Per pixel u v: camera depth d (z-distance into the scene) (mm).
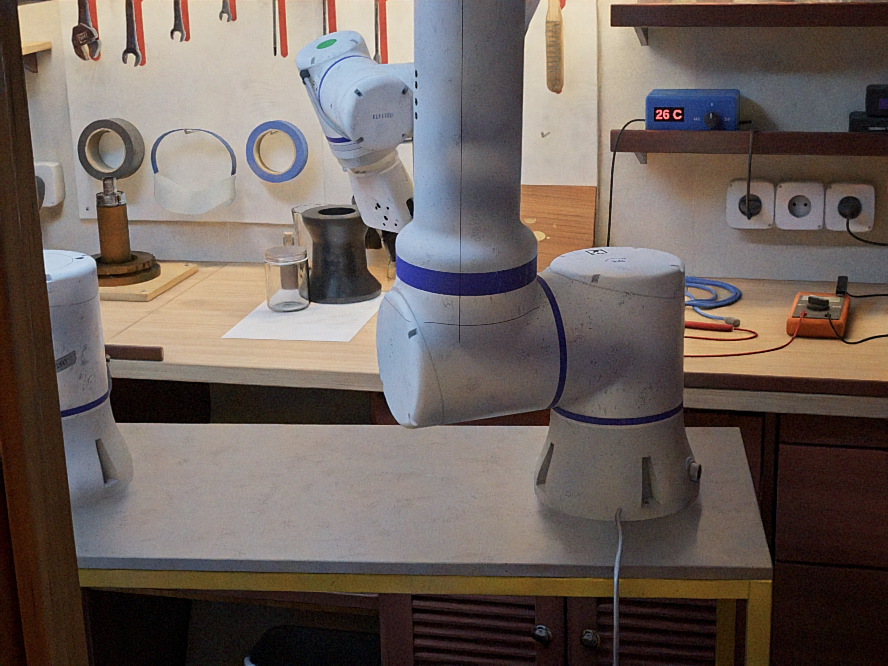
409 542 1709
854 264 2610
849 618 2163
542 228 2671
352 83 1938
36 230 469
